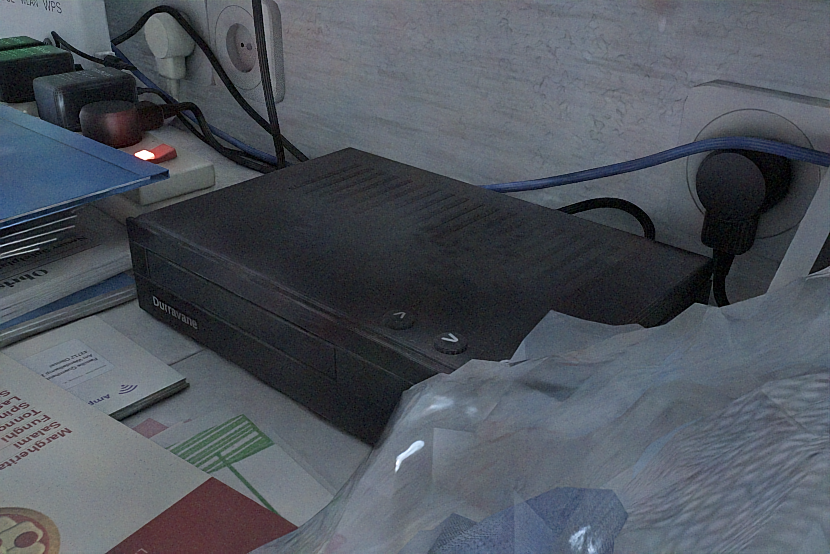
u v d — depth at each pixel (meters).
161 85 0.773
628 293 0.345
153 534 0.283
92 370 0.373
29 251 0.422
